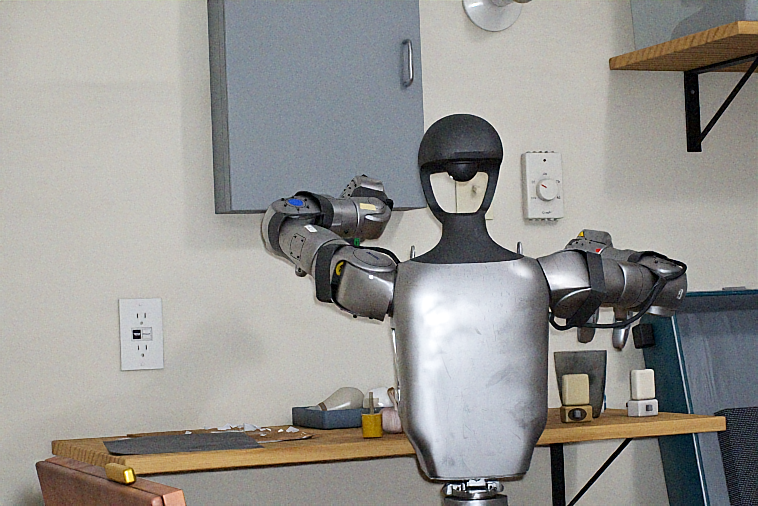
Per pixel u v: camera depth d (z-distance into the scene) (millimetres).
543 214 3095
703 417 2701
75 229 2798
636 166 3198
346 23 2892
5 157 2760
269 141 2831
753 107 3301
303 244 2417
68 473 958
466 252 2329
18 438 2748
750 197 3289
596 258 2403
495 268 2321
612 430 2629
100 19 2829
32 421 2758
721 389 3169
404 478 2995
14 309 2755
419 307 2308
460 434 2310
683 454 3023
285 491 2912
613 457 2920
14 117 2769
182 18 2882
